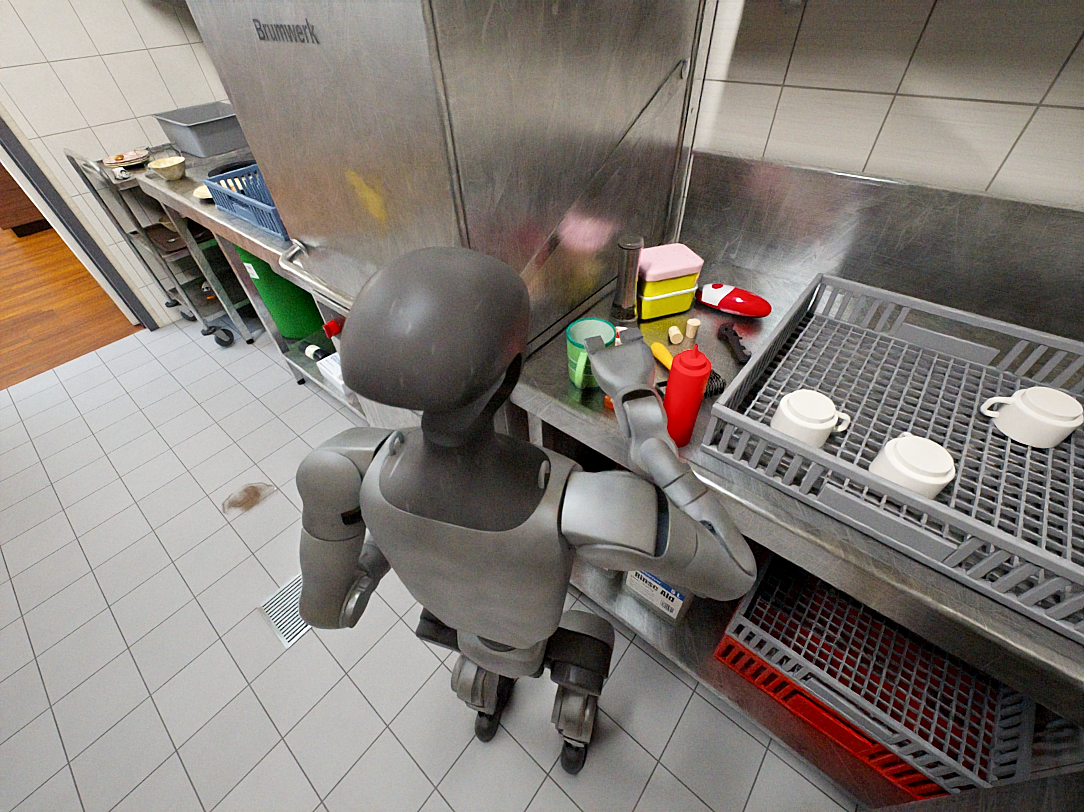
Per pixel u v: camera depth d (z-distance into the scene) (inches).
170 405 86.69
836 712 37.27
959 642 20.96
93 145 86.25
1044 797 14.03
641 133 35.32
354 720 48.47
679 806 42.30
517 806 42.86
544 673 50.78
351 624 20.50
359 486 17.10
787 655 37.30
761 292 41.99
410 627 55.07
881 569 22.06
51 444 80.71
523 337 12.78
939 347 33.67
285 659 53.17
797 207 39.50
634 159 36.41
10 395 91.31
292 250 41.16
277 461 75.22
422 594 19.84
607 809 42.39
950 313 32.03
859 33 31.71
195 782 45.35
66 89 80.87
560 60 25.96
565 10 24.72
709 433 27.74
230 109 92.84
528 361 36.37
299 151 32.38
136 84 87.20
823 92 34.69
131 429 82.46
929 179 33.56
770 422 29.75
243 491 71.02
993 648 19.98
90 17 79.53
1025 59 27.77
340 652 53.42
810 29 33.21
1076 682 18.47
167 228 95.61
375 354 10.16
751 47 35.99
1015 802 14.92
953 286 35.58
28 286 125.64
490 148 24.76
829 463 23.31
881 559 23.30
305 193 35.44
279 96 30.03
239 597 58.83
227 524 66.90
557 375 34.96
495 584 16.12
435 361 10.03
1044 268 31.77
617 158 34.24
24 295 121.93
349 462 16.90
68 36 78.56
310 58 25.69
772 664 39.53
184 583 60.59
